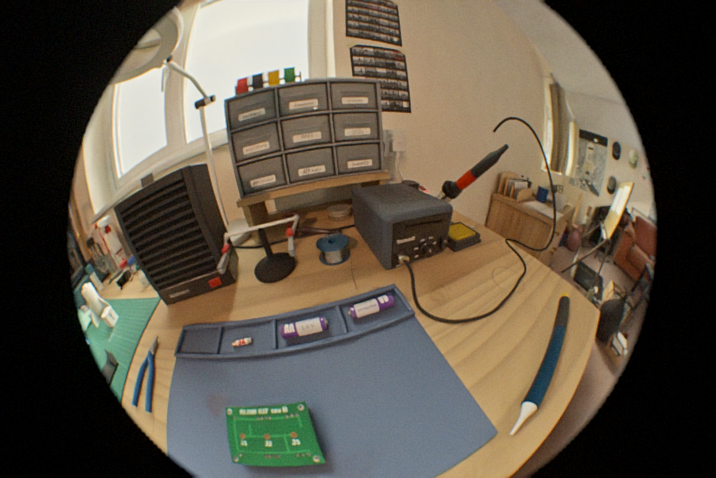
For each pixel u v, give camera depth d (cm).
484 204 81.7
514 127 64.4
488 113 55.9
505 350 10.9
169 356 8.6
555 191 109.1
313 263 26.2
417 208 20.4
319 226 37.6
